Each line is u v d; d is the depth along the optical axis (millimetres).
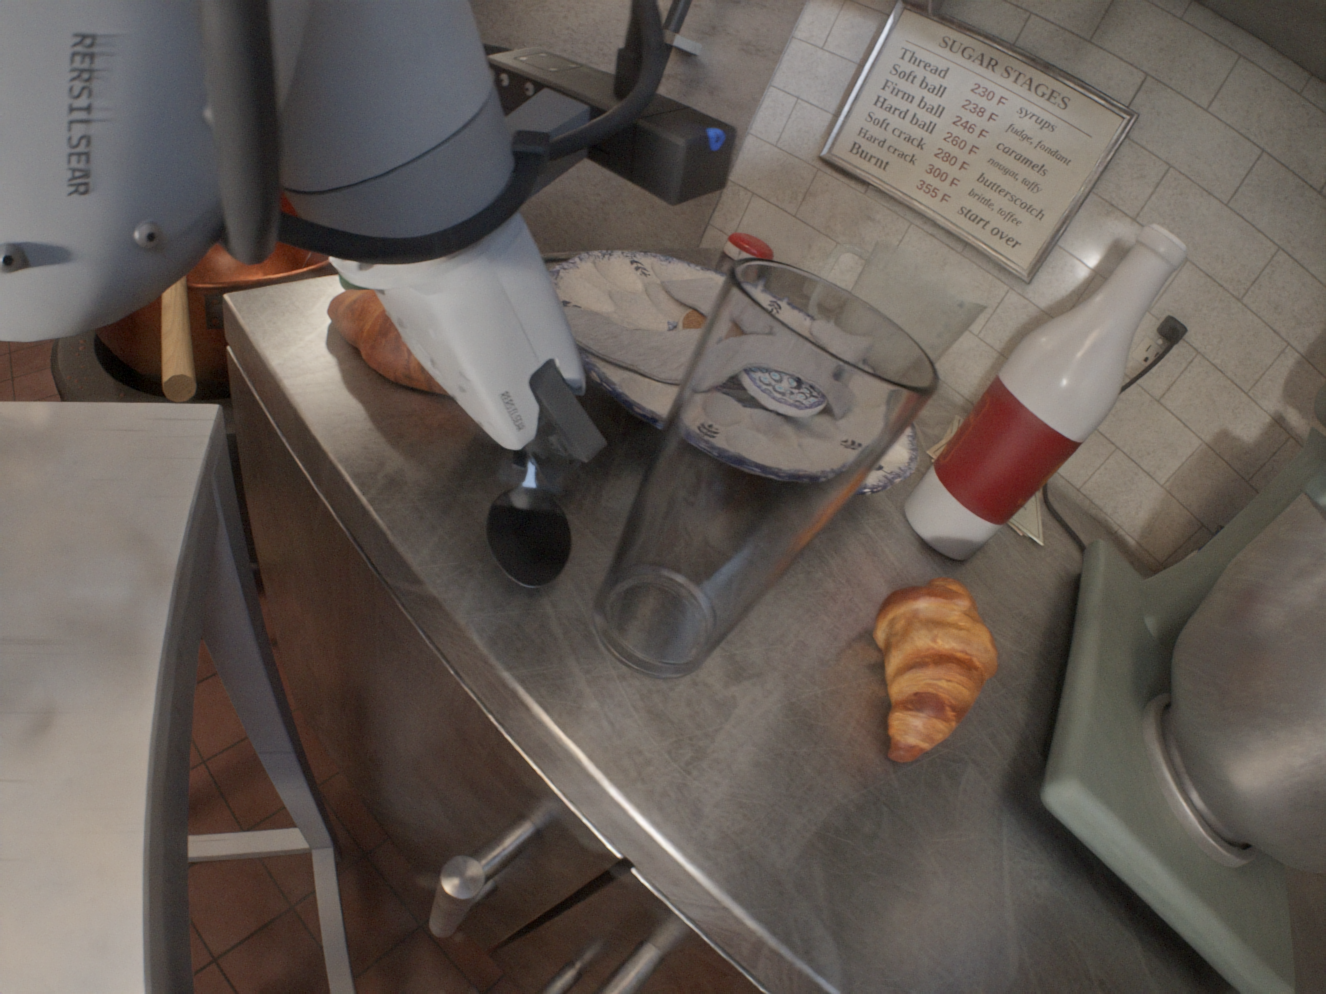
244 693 380
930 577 410
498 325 192
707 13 715
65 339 689
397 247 140
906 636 303
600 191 951
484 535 289
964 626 296
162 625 173
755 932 197
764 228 807
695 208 857
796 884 215
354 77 110
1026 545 513
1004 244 618
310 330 351
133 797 132
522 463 334
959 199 630
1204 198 460
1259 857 259
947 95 586
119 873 115
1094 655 351
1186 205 476
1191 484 569
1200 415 540
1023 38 509
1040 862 258
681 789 231
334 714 546
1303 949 255
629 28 171
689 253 743
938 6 538
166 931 124
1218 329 498
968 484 401
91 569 171
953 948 210
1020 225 598
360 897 783
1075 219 559
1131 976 216
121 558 181
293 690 699
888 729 285
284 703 446
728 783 240
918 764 282
